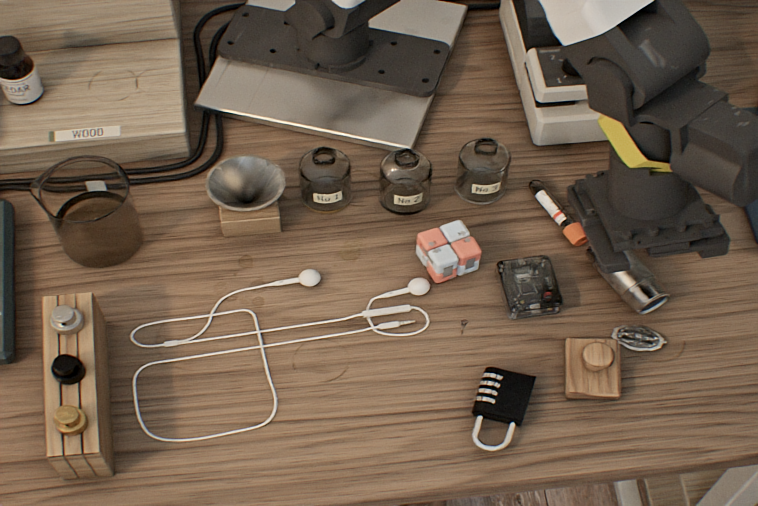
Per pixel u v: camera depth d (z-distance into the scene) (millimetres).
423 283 1143
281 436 1082
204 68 1278
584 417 1092
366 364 1117
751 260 1173
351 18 1136
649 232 1001
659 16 899
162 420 1089
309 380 1109
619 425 1089
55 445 1008
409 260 1171
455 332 1134
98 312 1097
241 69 1266
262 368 1115
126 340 1127
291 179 1215
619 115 919
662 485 1829
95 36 1225
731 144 886
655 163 956
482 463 1071
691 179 930
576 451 1076
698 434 1084
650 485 1829
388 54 1264
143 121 1189
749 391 1105
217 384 1106
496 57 1293
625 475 1077
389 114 1238
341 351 1124
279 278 1161
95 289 1153
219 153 1225
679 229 998
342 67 1245
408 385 1107
